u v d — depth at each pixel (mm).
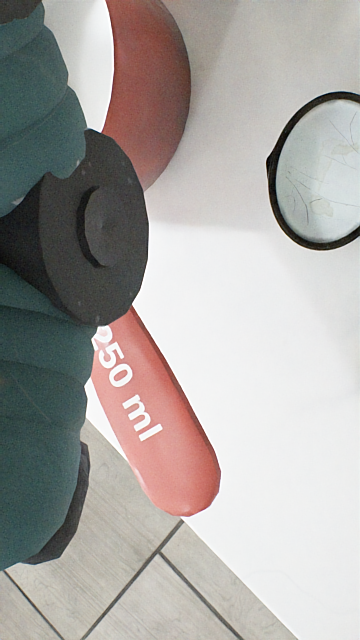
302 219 239
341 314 243
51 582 1533
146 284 277
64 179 50
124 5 221
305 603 258
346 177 235
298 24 240
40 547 51
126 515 1427
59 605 1529
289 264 250
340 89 236
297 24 240
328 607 254
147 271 276
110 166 54
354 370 243
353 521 247
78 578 1498
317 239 238
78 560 1493
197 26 257
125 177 56
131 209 57
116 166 55
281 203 238
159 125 244
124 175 56
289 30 242
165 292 273
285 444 256
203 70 258
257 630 1318
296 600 260
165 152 256
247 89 251
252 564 267
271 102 247
